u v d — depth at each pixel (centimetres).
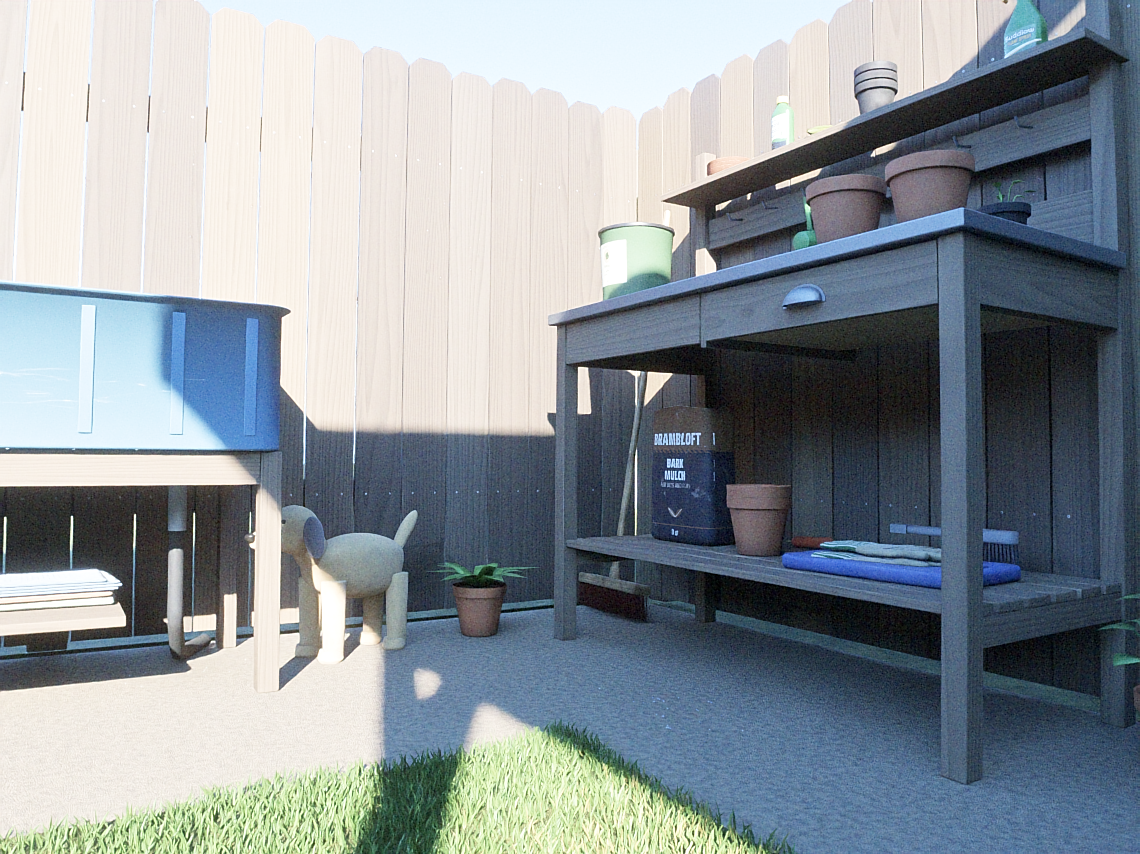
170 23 221.2
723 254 260.8
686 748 144.6
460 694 176.3
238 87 229.9
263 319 175.7
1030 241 138.6
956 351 131.6
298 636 229.8
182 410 166.6
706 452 217.0
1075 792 124.3
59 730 148.6
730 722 158.9
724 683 186.3
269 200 233.5
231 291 227.6
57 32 207.2
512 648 218.8
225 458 173.0
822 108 228.5
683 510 222.5
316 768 133.5
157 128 219.0
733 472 220.6
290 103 237.3
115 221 213.2
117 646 223.7
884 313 145.0
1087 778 129.8
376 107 250.5
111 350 160.6
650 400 290.0
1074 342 170.2
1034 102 178.2
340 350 242.8
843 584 153.2
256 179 231.9
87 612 164.9
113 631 210.1
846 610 217.2
